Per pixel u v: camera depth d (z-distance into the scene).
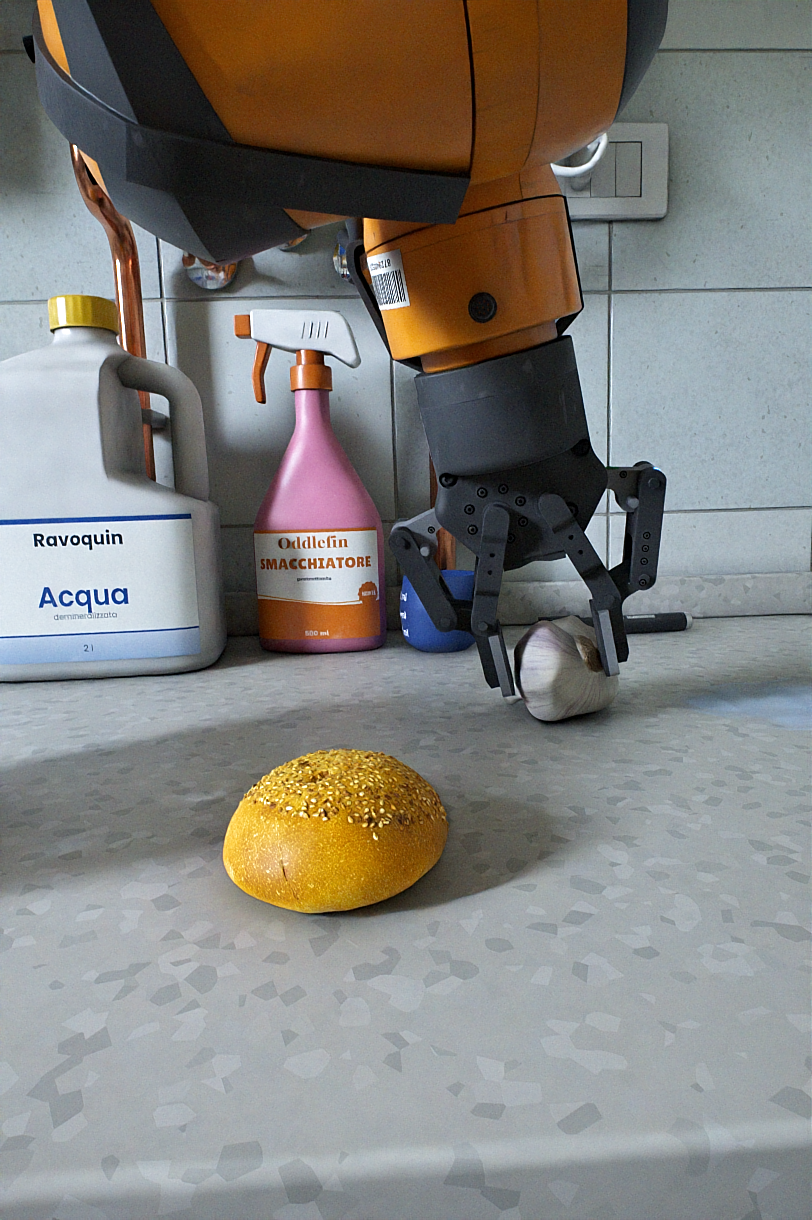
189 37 0.192
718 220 0.692
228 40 0.194
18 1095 0.164
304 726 0.423
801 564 0.742
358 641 0.614
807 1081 0.162
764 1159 0.150
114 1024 0.186
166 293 0.676
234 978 0.202
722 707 0.433
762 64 0.675
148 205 0.222
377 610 0.617
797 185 0.692
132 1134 0.153
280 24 0.194
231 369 0.688
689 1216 0.150
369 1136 0.151
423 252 0.306
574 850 0.268
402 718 0.432
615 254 0.691
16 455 0.520
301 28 0.195
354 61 0.201
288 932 0.223
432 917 0.229
